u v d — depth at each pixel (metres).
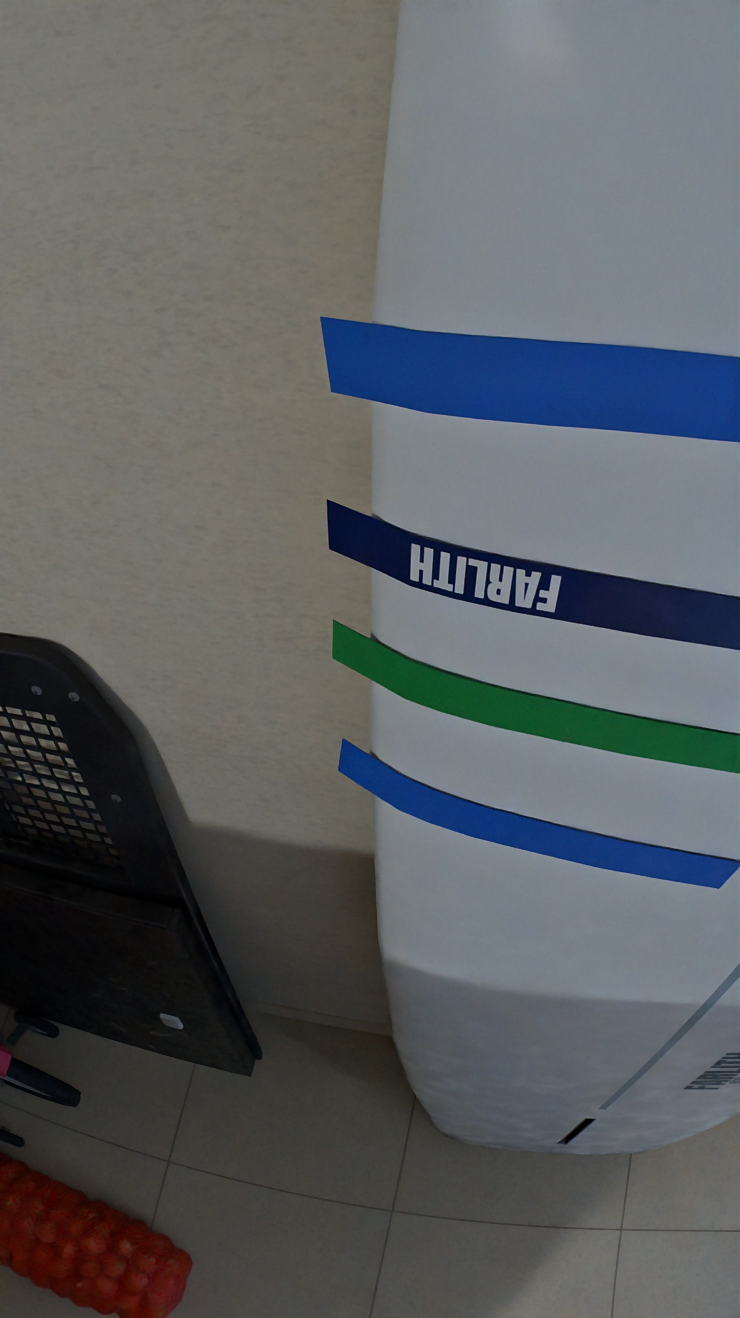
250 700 0.764
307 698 0.744
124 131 0.380
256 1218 1.319
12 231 0.436
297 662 0.708
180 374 0.506
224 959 1.404
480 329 0.305
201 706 0.788
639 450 0.320
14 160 0.397
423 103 0.253
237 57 0.341
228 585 0.651
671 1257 1.204
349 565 0.609
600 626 0.387
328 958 1.281
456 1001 0.772
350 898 1.070
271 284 0.447
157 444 0.554
